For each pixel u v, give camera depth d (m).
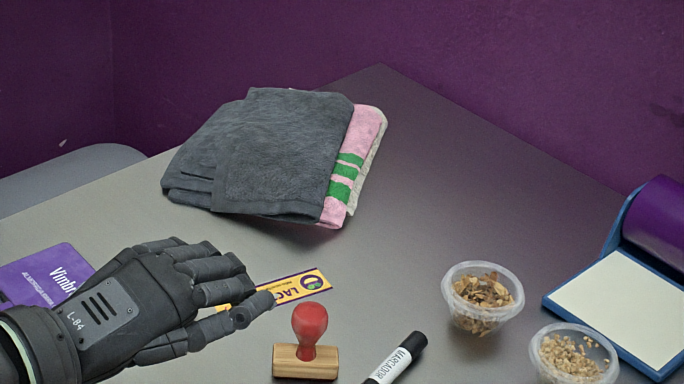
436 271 0.875
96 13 1.570
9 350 0.530
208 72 1.456
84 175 1.496
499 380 0.776
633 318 0.831
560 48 1.004
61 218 0.884
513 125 1.084
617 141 0.996
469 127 1.077
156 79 1.563
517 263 0.896
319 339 0.793
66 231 0.870
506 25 1.041
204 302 0.584
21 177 1.485
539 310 0.847
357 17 1.194
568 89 1.015
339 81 1.130
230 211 0.904
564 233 0.939
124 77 1.630
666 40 0.918
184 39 1.468
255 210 0.897
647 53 0.936
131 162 1.540
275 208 0.891
